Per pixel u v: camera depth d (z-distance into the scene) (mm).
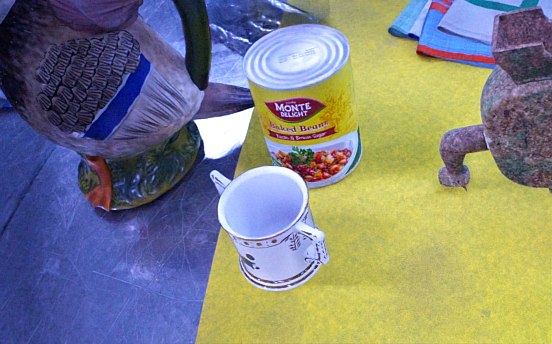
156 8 610
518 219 410
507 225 407
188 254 401
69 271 395
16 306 377
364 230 407
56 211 429
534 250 395
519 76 312
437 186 429
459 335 360
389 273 387
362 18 561
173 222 419
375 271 388
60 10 303
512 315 367
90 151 379
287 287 378
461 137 377
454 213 414
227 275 388
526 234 403
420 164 442
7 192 445
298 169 413
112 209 428
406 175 435
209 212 423
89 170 414
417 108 478
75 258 402
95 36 326
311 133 382
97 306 377
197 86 410
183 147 436
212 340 360
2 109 517
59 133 349
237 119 481
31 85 319
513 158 363
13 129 496
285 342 359
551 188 408
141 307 377
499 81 330
